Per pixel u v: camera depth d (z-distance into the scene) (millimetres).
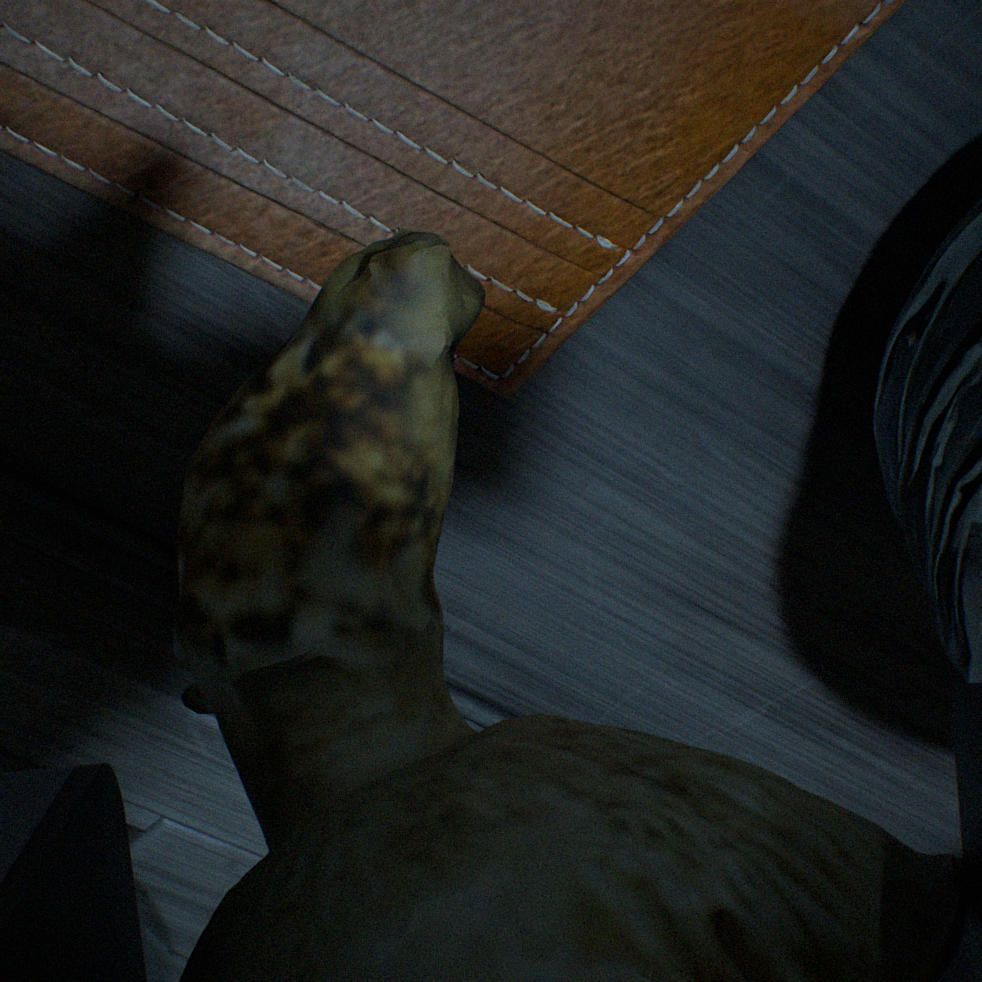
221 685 153
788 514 373
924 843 440
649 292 336
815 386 354
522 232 319
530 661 388
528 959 127
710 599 384
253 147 303
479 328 330
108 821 147
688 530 372
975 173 331
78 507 351
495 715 398
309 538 148
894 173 328
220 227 312
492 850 134
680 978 130
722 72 306
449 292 151
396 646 151
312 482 148
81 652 333
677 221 323
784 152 323
